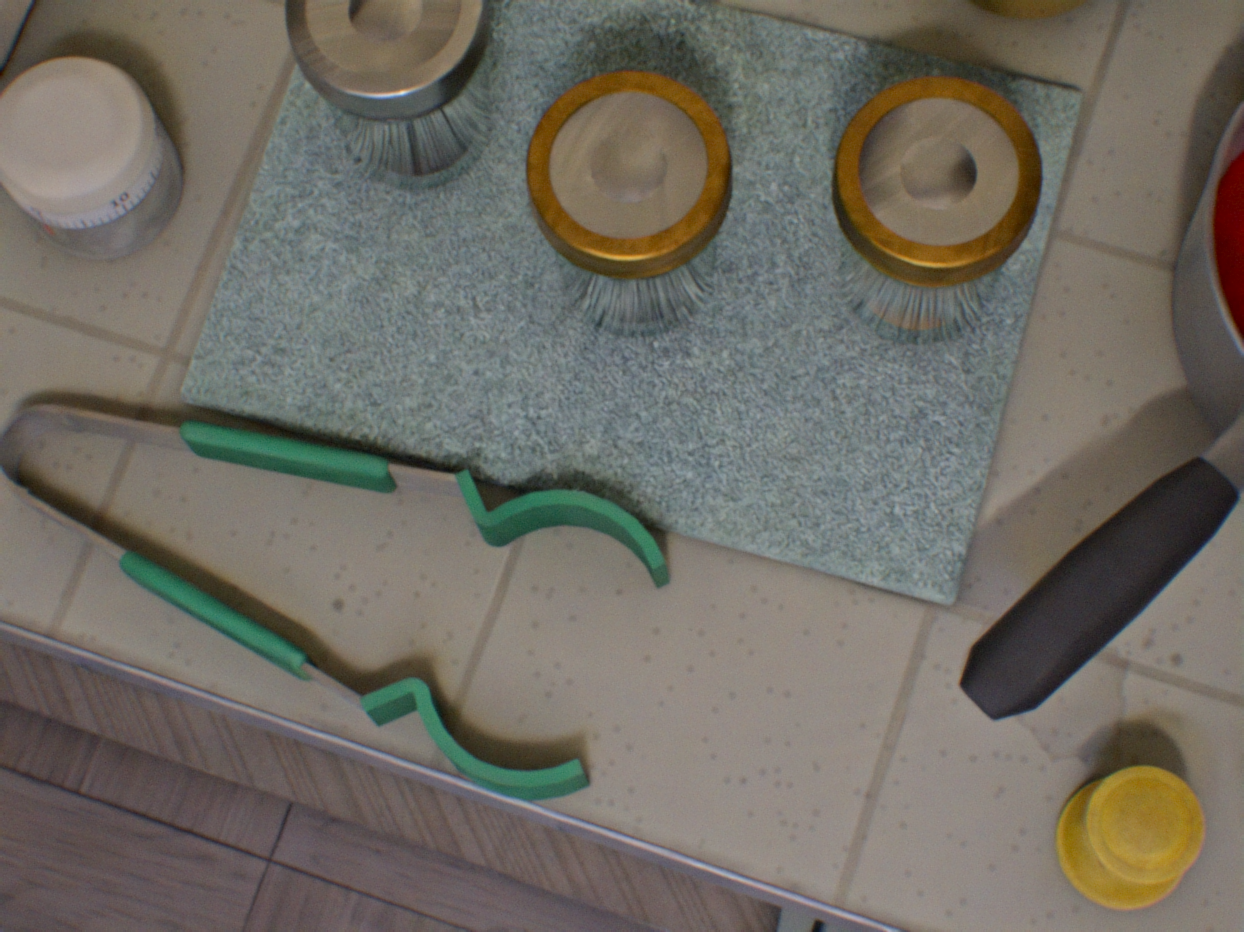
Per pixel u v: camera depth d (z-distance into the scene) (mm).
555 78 925
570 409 886
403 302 901
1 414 903
